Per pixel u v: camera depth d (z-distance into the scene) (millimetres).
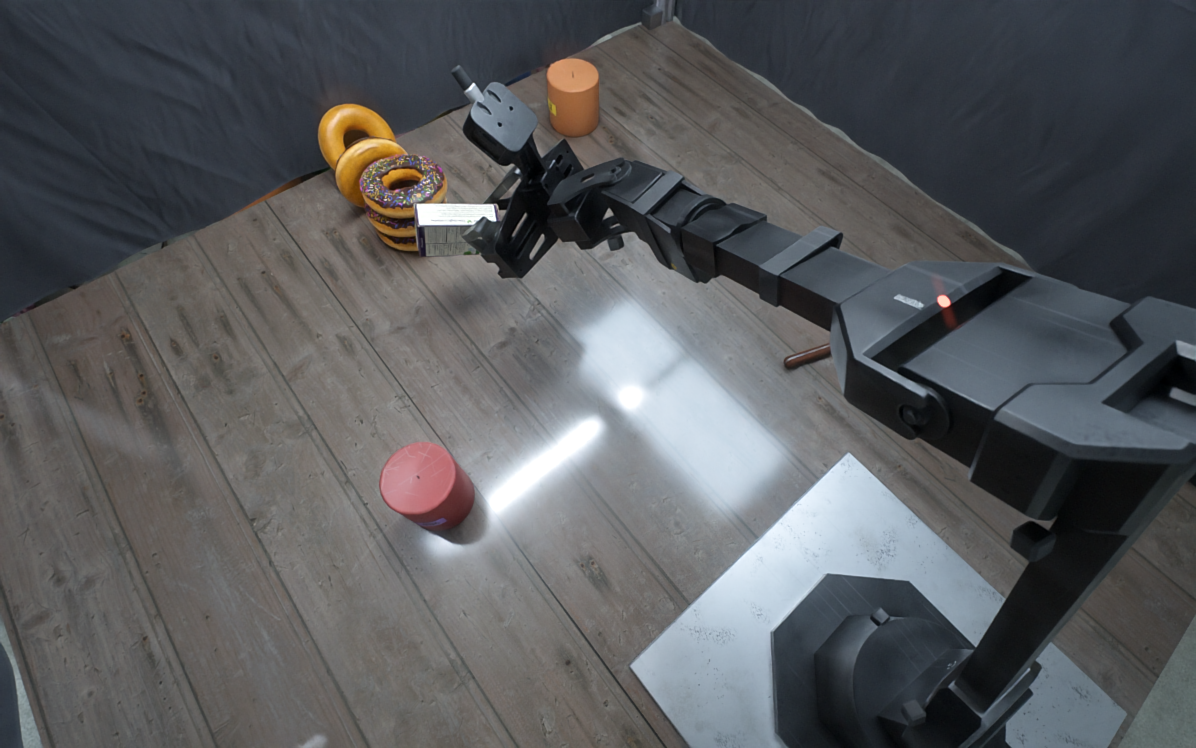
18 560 515
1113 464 172
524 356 638
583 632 504
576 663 492
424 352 635
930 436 207
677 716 468
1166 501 195
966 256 735
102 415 585
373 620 502
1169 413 180
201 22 565
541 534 544
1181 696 1121
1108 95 569
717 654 492
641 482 572
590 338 652
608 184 406
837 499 563
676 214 360
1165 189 575
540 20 825
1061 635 518
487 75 829
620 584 525
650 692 476
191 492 550
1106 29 540
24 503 539
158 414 588
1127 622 526
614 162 415
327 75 676
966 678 315
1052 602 229
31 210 579
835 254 284
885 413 217
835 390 632
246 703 469
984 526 564
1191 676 1139
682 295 687
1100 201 627
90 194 608
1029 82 613
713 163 800
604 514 555
